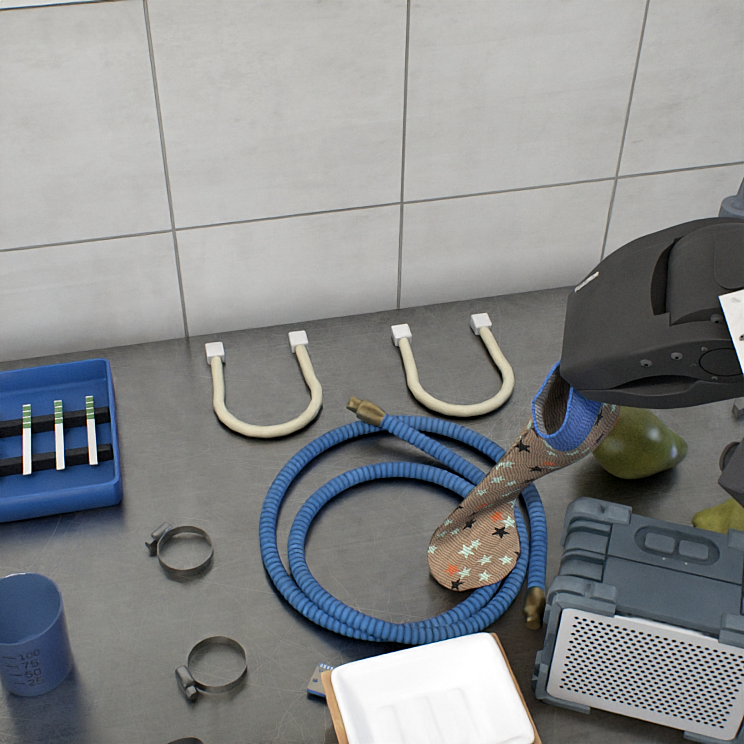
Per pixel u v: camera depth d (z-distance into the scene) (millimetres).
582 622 737
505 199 1060
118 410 1015
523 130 1014
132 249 1010
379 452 982
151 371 1052
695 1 965
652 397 672
